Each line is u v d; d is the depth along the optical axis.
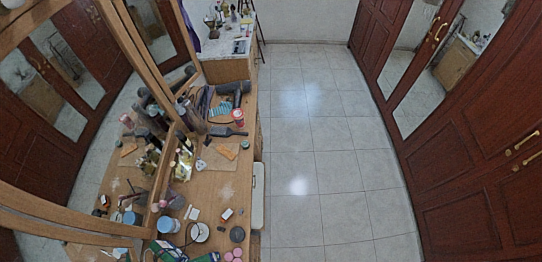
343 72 2.459
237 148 0.952
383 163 1.679
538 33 0.350
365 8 2.054
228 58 1.387
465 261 0.722
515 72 0.516
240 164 0.905
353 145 1.804
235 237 0.696
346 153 1.755
